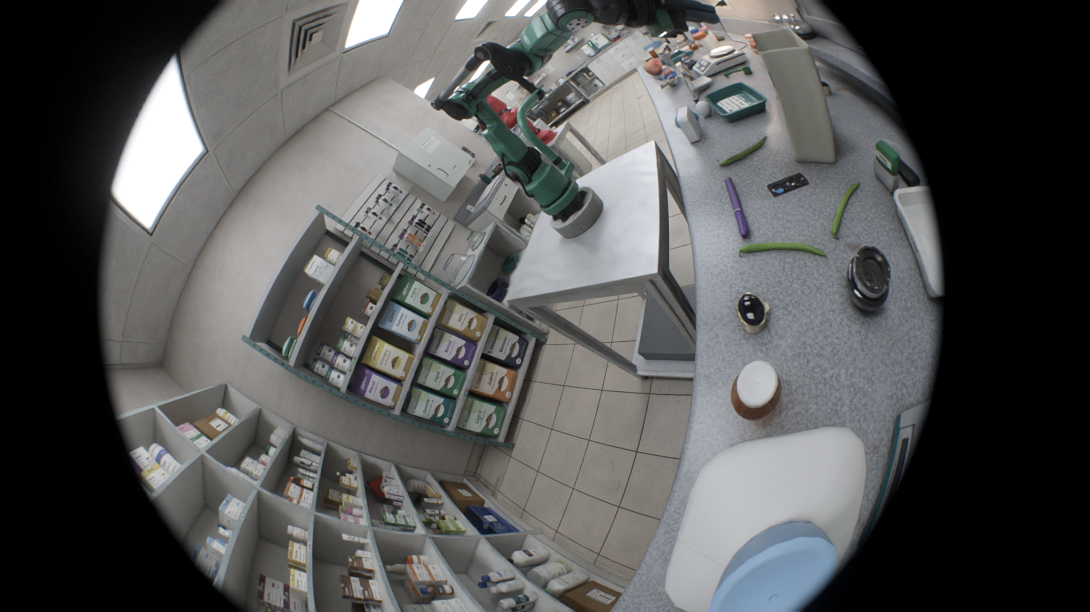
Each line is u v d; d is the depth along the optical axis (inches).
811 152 5.12
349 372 40.88
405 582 16.70
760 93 8.31
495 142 17.34
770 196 8.28
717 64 13.36
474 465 65.66
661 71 25.97
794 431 4.04
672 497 6.60
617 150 98.47
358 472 37.33
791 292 6.33
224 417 18.42
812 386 4.15
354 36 30.98
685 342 32.00
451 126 82.05
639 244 15.90
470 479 62.50
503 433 59.84
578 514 36.02
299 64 23.32
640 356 41.41
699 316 10.20
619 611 3.58
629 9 3.98
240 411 27.49
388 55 54.03
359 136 58.69
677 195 23.72
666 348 34.25
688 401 34.27
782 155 7.60
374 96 61.82
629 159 21.98
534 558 27.31
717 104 13.60
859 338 2.63
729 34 13.48
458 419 56.41
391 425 54.58
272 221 41.18
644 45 113.72
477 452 67.38
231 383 28.20
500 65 8.14
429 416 50.29
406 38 52.06
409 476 52.09
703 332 9.64
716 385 7.95
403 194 63.92
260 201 38.23
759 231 8.60
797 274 6.22
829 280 4.59
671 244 53.62
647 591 3.83
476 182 85.38
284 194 43.39
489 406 60.36
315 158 49.33
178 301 17.80
